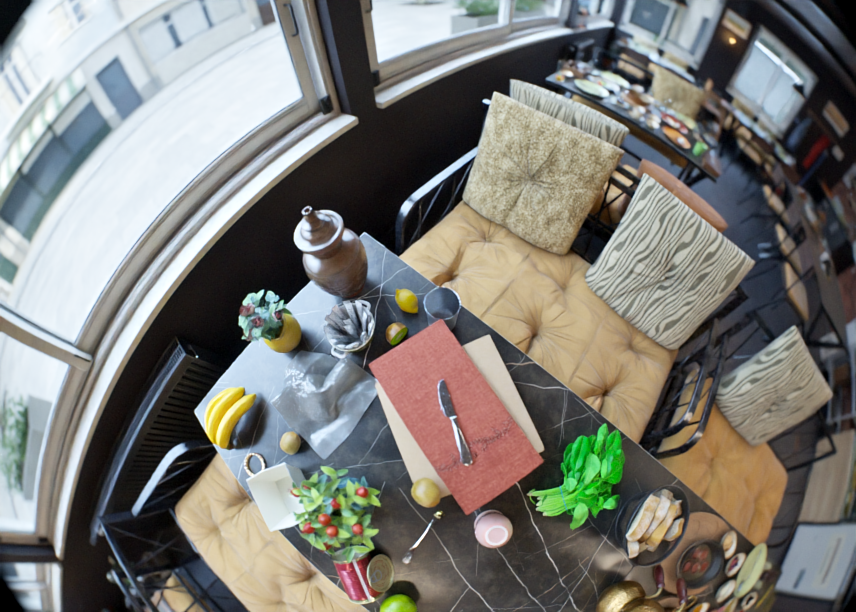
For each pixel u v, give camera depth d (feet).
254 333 1.715
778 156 4.939
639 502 1.488
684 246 2.257
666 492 1.513
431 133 4.545
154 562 2.393
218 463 2.572
